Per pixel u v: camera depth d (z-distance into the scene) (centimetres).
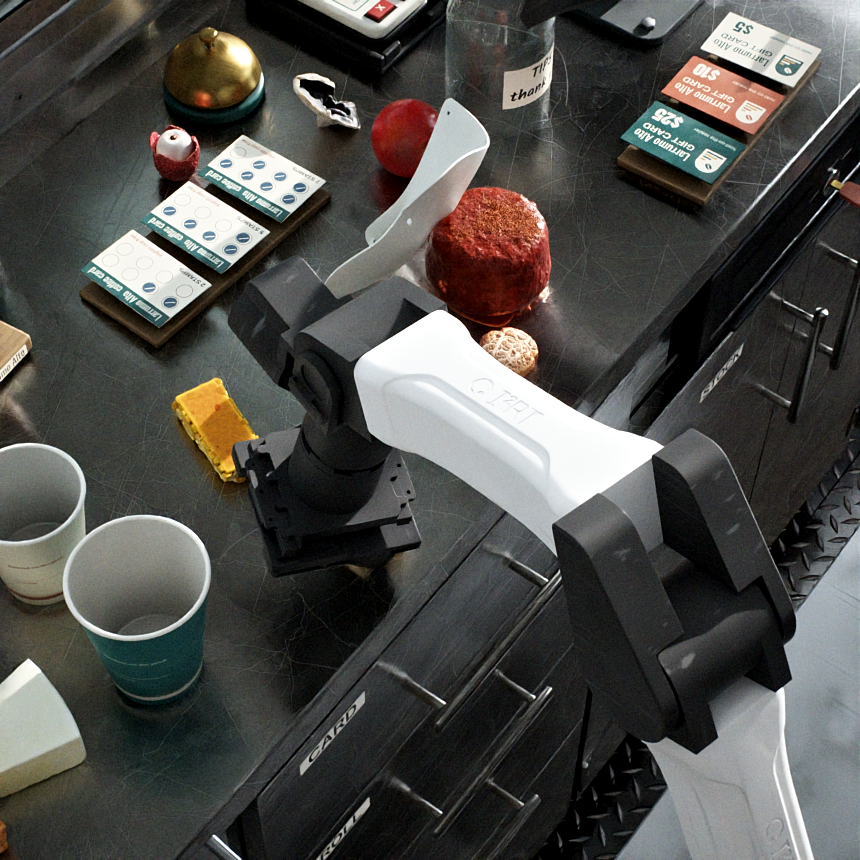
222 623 123.8
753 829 93.8
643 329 139.6
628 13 159.4
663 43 158.5
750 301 159.6
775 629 90.1
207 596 125.1
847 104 155.1
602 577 85.0
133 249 140.6
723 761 90.9
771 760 92.9
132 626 122.1
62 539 118.6
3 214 145.9
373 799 141.9
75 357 137.3
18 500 124.6
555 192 147.9
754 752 92.0
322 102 151.8
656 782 217.7
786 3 161.7
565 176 148.9
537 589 150.5
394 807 147.7
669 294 141.5
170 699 119.8
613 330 139.4
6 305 140.3
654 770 218.6
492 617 143.9
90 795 116.3
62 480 122.9
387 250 131.4
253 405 134.8
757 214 149.1
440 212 133.9
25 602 124.7
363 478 112.4
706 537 88.3
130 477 130.9
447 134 141.4
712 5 161.5
